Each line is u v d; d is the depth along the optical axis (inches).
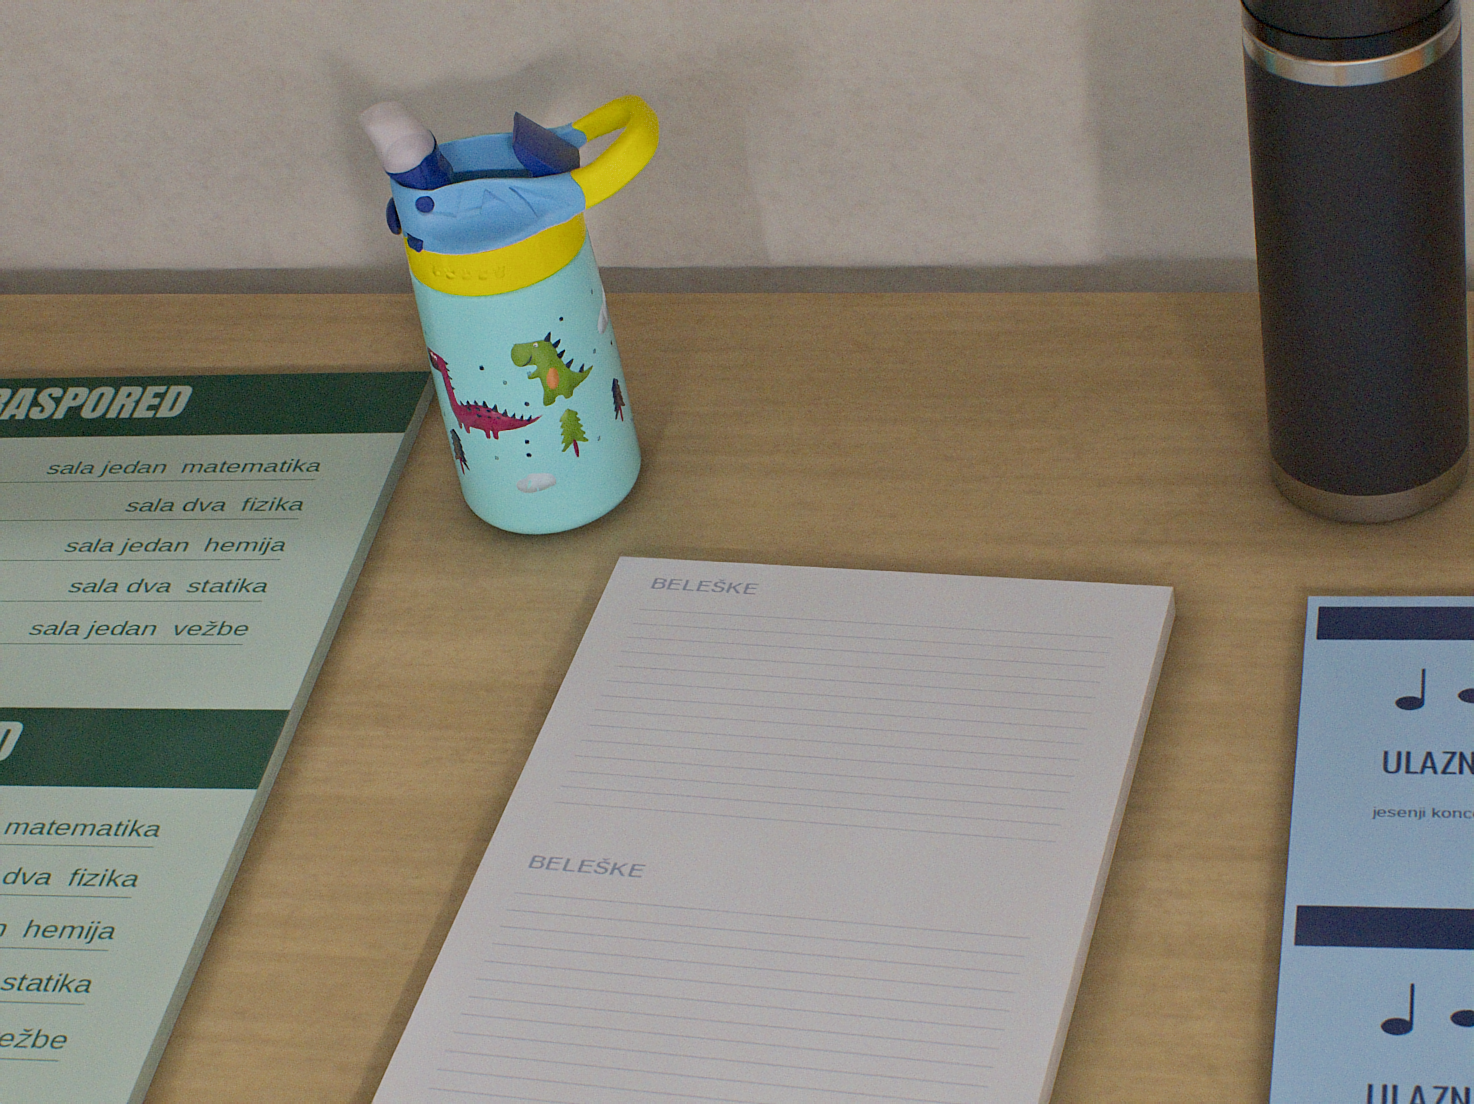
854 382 52.85
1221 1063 40.67
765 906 43.30
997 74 55.16
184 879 45.63
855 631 47.33
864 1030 41.34
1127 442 50.55
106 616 50.51
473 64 57.31
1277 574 47.62
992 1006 41.32
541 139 47.90
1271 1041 40.82
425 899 45.12
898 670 46.53
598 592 49.71
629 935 43.28
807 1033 41.45
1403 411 46.84
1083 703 45.40
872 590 47.98
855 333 53.89
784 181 57.48
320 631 49.42
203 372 55.95
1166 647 46.73
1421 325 46.04
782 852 44.04
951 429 51.49
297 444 53.25
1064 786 44.19
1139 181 55.91
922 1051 40.92
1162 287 57.20
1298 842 42.97
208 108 59.15
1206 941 42.29
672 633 47.92
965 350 53.05
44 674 49.64
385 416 53.48
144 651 49.70
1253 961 41.90
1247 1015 41.21
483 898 44.24
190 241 61.22
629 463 50.92
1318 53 43.34
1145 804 44.39
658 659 47.52
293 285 61.37
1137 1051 41.03
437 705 48.25
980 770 44.68
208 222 60.84
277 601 50.15
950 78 55.40
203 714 48.34
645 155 47.35
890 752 45.23
